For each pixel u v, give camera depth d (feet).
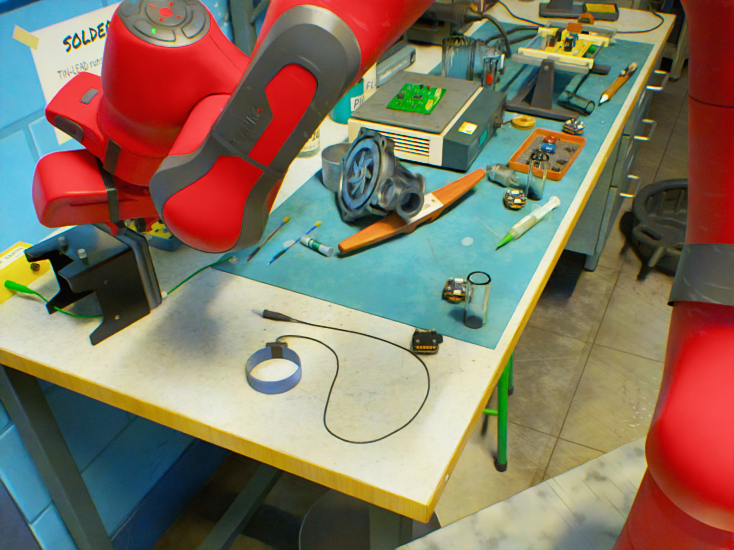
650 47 5.413
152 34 1.815
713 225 1.313
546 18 5.924
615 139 4.351
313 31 1.485
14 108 3.096
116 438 4.406
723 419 1.290
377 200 3.243
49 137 3.307
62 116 2.174
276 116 1.640
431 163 3.912
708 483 1.318
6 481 3.670
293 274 3.184
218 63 1.918
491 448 5.823
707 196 1.305
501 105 4.213
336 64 1.532
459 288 3.045
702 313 1.367
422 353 2.811
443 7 5.039
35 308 2.995
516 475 5.619
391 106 3.980
